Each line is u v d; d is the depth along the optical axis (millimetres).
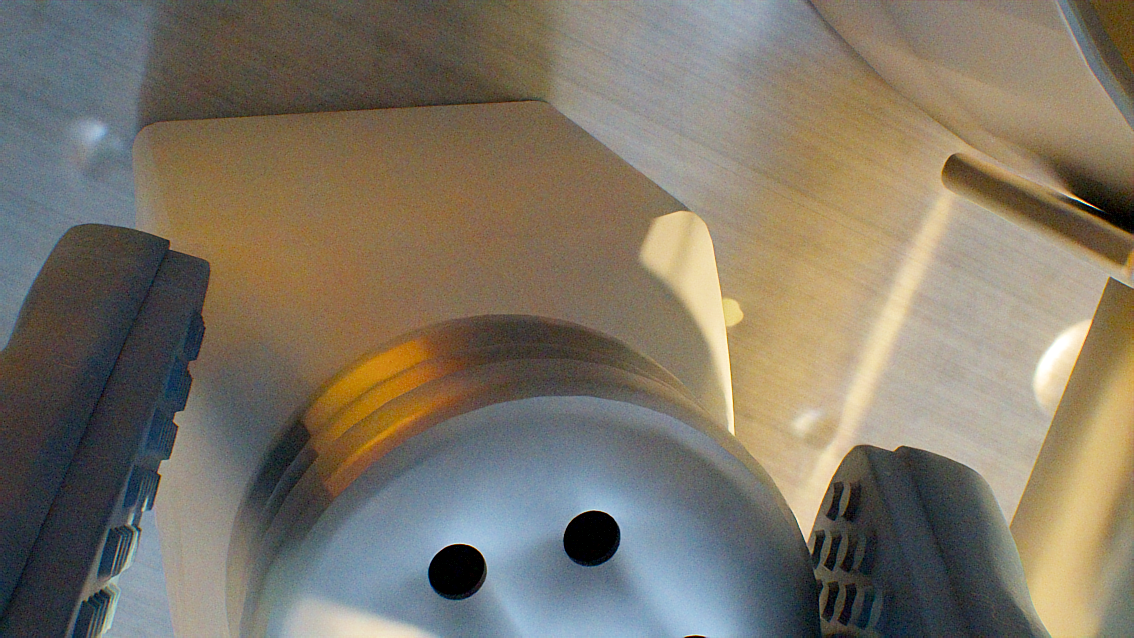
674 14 237
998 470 261
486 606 145
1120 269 182
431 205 185
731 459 147
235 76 228
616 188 191
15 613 109
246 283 170
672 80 239
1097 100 170
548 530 144
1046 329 257
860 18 222
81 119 225
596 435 144
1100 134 177
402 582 143
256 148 210
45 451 123
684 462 146
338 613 143
